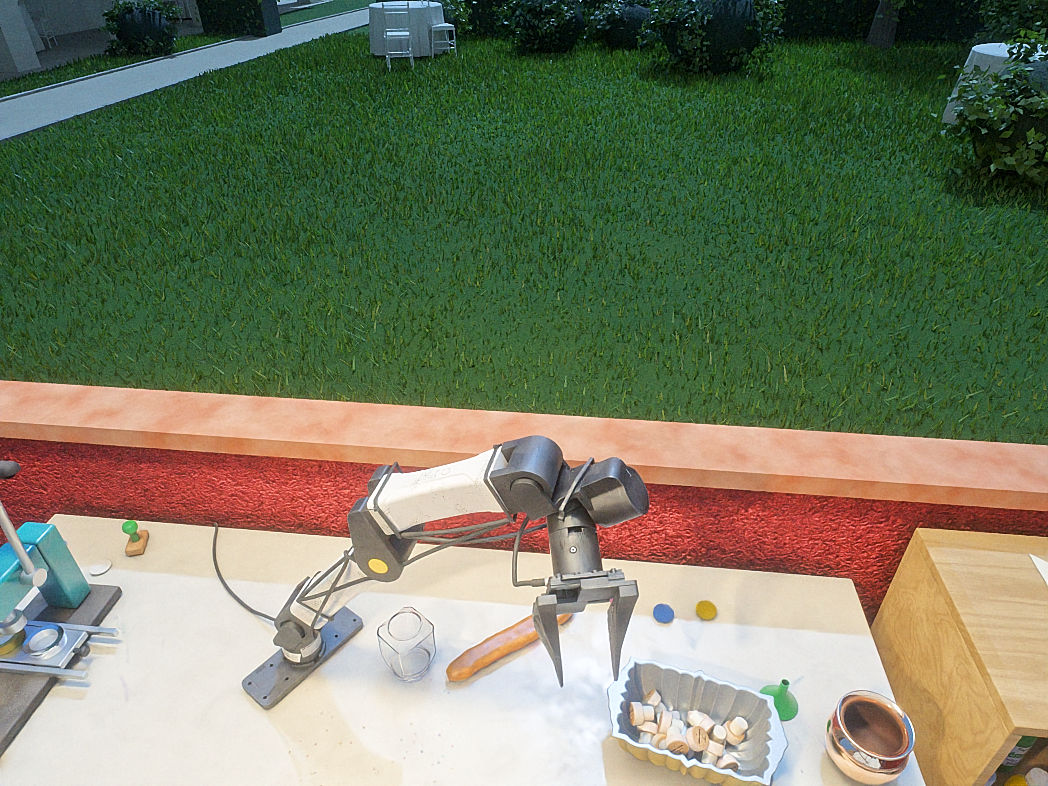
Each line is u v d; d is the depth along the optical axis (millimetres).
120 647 1141
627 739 933
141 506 1395
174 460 1308
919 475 1146
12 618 1064
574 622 1178
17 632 1105
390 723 1029
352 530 843
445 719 1034
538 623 764
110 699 1063
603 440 1228
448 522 1322
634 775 965
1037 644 978
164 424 1273
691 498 1217
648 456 1190
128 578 1263
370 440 1230
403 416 1291
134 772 971
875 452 1197
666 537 1279
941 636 1068
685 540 1278
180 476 1332
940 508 1167
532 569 1277
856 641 1145
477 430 1254
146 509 1399
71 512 1431
